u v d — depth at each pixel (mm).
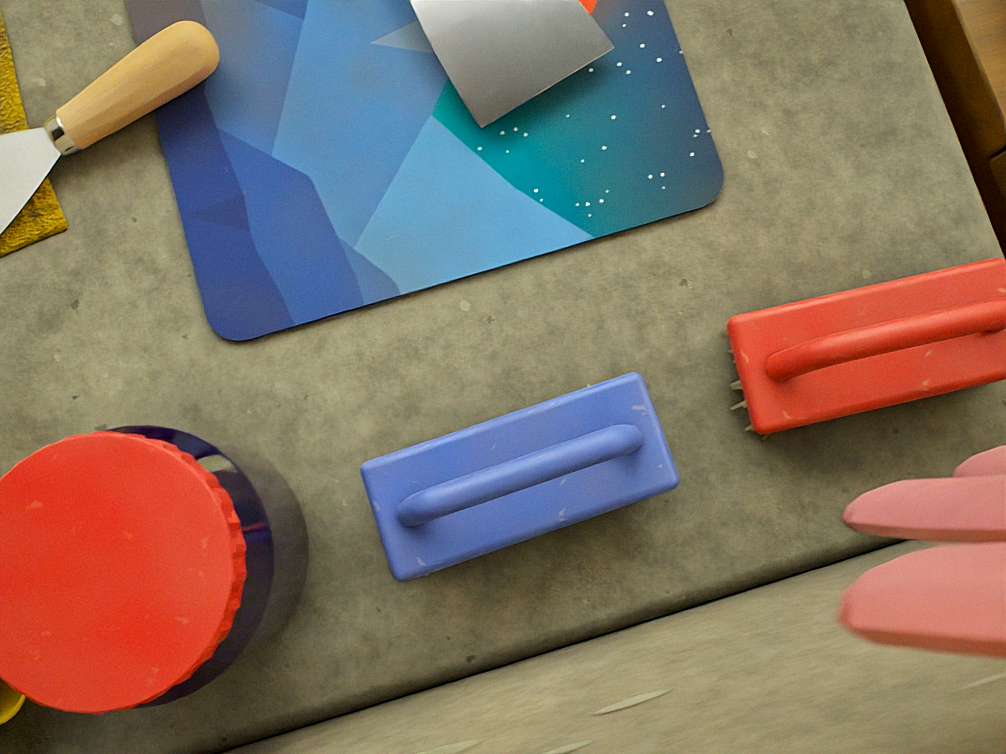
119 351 471
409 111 486
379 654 449
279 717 446
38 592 342
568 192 480
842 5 499
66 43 496
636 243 479
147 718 445
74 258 478
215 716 445
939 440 464
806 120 489
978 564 87
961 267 441
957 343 434
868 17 498
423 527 422
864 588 96
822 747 220
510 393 468
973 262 478
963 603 82
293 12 495
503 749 304
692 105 487
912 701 232
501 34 481
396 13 494
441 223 477
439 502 386
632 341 472
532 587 454
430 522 422
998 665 239
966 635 80
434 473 425
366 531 458
